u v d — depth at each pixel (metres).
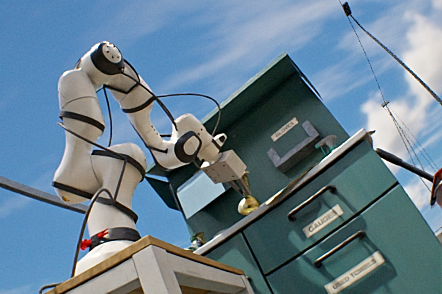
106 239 0.627
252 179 1.588
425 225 0.701
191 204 1.516
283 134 1.582
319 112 1.515
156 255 0.424
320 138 1.414
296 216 0.911
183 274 0.468
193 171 1.806
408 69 10.013
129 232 0.667
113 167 0.756
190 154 1.082
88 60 0.869
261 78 1.559
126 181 0.761
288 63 1.570
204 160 1.174
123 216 0.696
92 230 0.670
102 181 0.753
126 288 0.433
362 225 0.798
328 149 1.427
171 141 1.099
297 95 1.614
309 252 0.851
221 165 1.174
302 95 1.598
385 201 0.785
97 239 0.625
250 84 1.514
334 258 0.807
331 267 0.802
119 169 0.760
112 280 0.431
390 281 0.701
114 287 0.425
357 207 0.823
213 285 0.575
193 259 0.533
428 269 0.655
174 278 0.428
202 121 1.594
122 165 0.768
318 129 1.488
